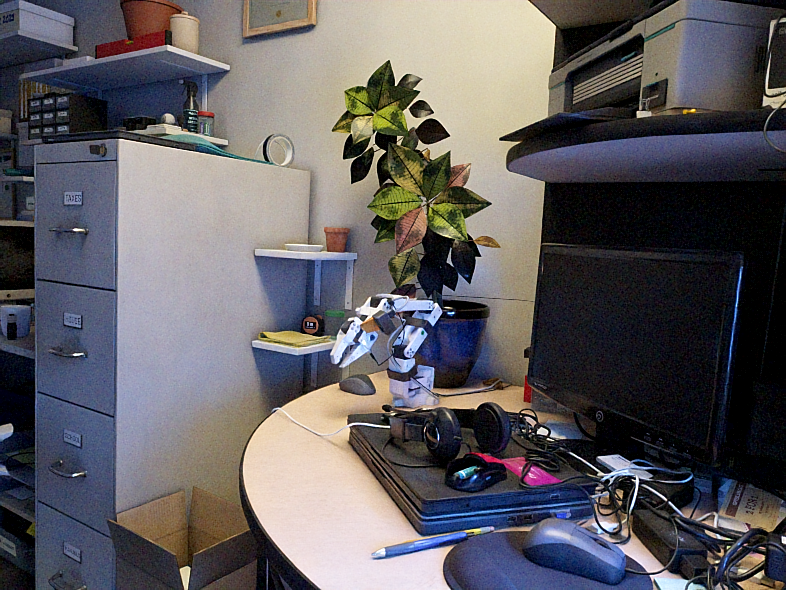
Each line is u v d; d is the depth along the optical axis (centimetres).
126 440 152.8
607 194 143.4
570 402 115.1
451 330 151.8
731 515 85.1
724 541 76.1
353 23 190.4
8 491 211.2
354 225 193.9
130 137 148.4
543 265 126.1
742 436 128.8
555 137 96.3
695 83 82.8
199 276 166.7
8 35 254.6
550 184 150.6
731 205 129.7
